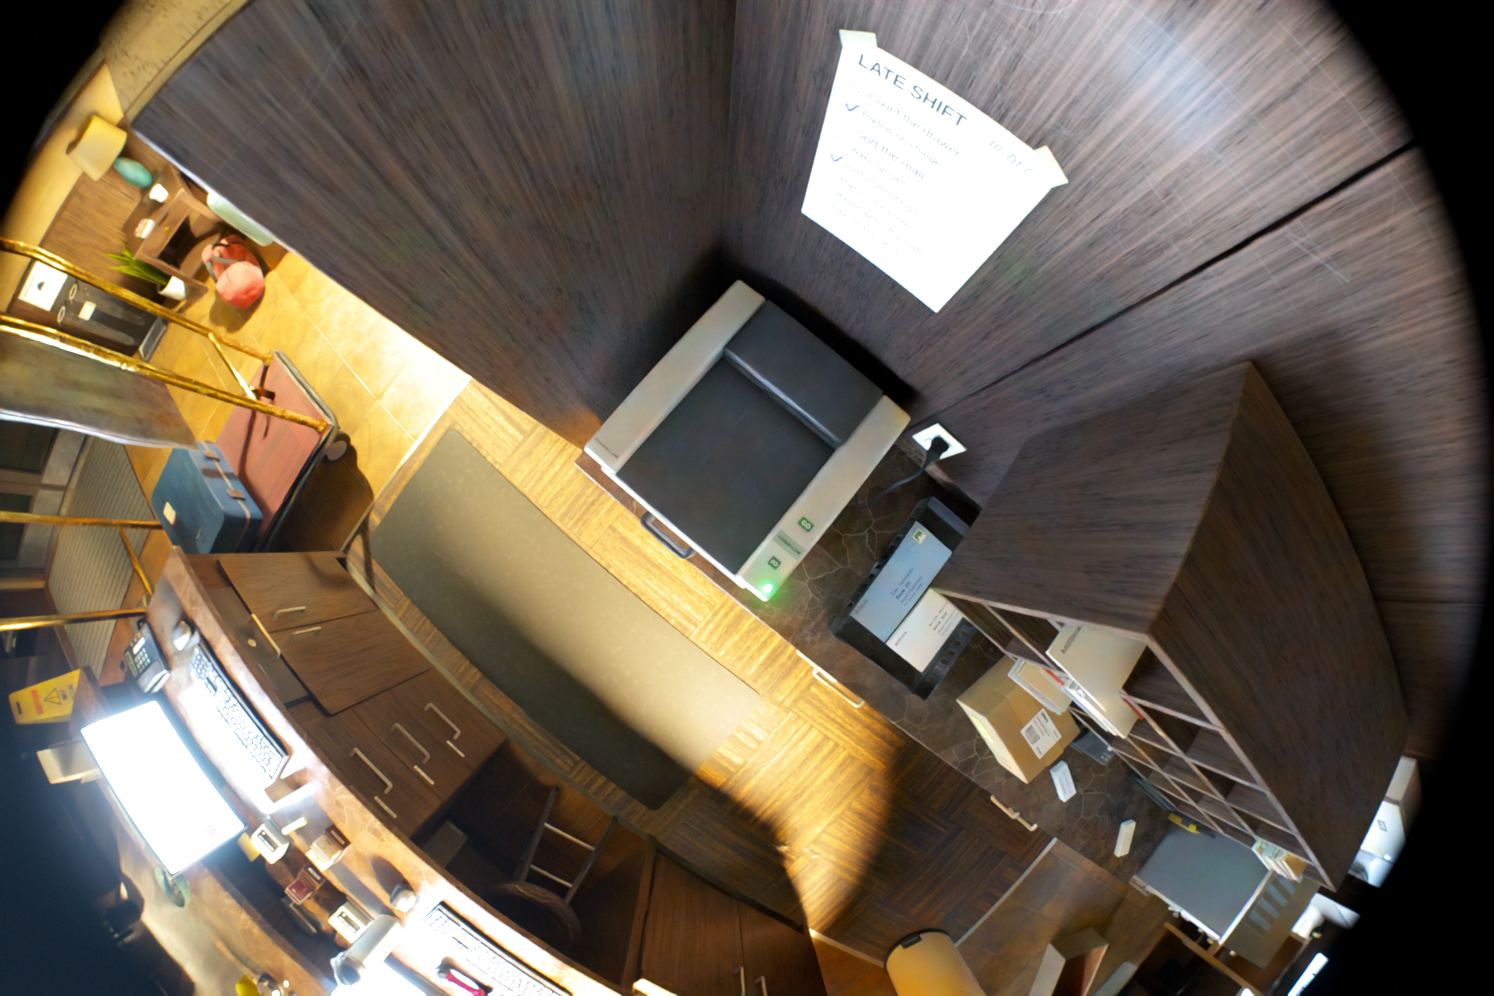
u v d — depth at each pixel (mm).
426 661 1777
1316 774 237
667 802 1764
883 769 1810
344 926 773
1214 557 255
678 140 490
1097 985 1650
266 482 1573
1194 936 1685
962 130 336
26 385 478
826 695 1840
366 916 835
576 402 816
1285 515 262
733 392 813
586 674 1808
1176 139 208
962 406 715
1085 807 953
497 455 1892
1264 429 269
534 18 235
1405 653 236
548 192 395
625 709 1799
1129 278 330
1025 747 844
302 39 135
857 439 774
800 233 639
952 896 1740
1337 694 247
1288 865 282
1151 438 364
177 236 1745
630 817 1749
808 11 319
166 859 539
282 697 956
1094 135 255
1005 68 260
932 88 319
